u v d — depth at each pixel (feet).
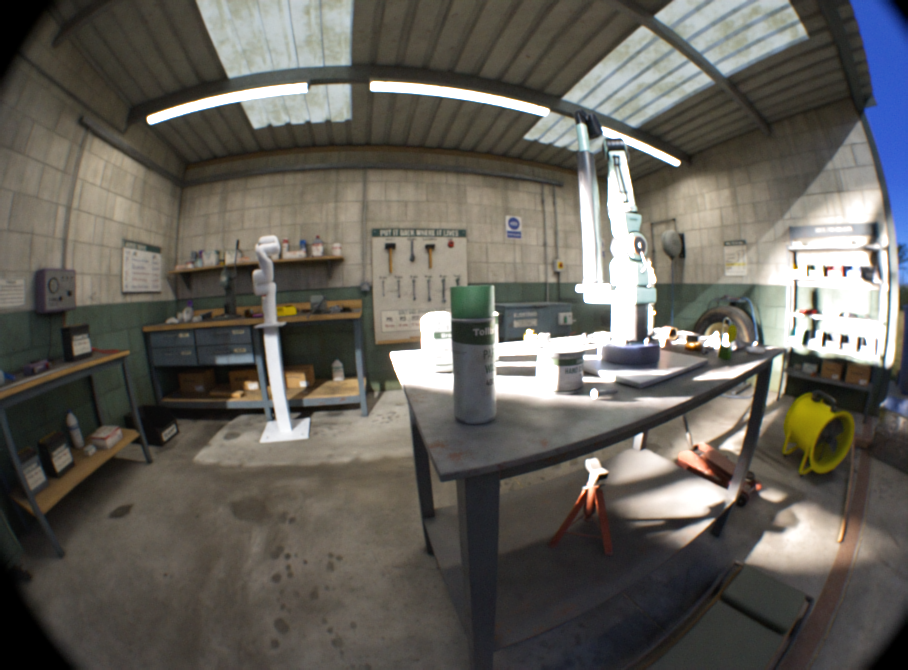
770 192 6.358
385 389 10.315
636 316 2.212
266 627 1.589
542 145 10.102
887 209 2.178
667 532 2.418
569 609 1.749
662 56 4.664
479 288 1.349
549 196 11.771
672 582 2.174
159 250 6.187
